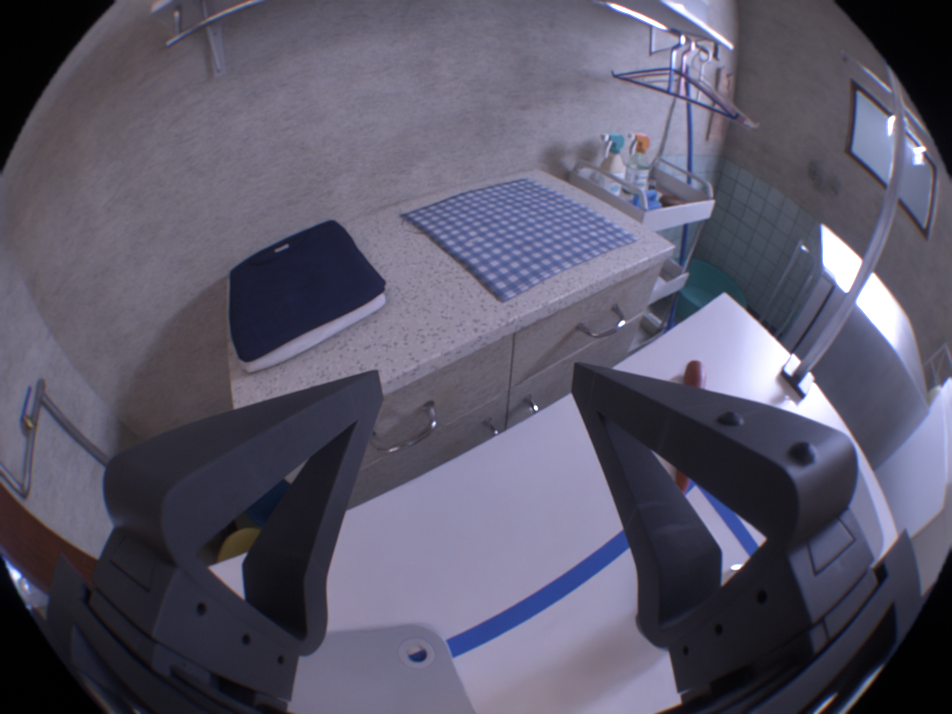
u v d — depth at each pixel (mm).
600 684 179
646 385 66
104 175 247
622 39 598
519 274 521
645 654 191
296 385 403
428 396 496
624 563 251
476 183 760
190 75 255
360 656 197
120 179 285
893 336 343
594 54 620
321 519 63
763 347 401
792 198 1011
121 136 228
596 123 811
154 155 315
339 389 75
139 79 171
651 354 398
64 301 293
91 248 306
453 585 249
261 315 427
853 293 221
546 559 261
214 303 601
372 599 239
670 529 58
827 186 769
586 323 614
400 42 438
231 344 454
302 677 174
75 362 376
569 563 257
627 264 545
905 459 320
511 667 200
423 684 184
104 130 181
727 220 1461
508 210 661
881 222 132
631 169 874
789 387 353
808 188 888
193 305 567
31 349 193
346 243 531
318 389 74
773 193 1105
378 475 574
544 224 624
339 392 74
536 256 554
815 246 694
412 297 497
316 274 476
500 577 253
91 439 390
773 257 1288
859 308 407
